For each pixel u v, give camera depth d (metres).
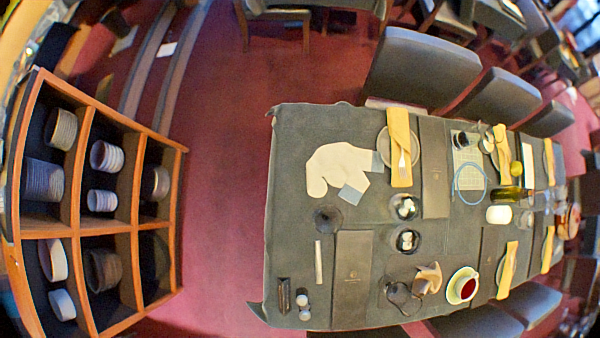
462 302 0.592
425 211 0.657
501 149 0.679
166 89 1.397
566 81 1.179
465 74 0.654
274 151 0.727
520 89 0.583
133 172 0.932
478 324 0.555
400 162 0.666
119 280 0.813
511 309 0.551
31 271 0.287
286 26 1.658
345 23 1.701
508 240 0.631
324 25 1.514
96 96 1.201
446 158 0.690
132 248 0.856
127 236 0.867
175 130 1.519
